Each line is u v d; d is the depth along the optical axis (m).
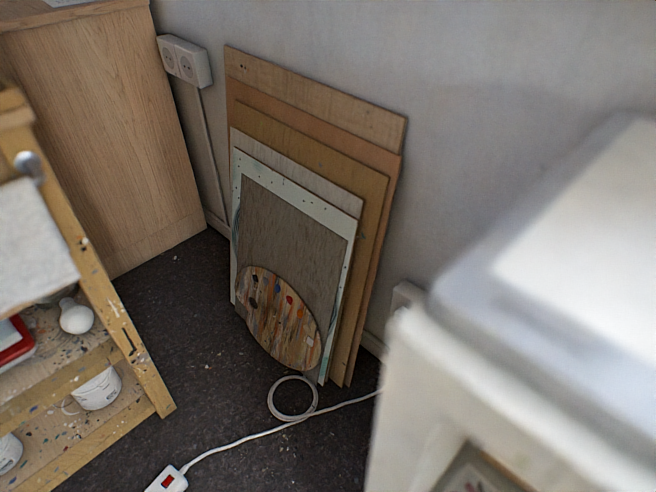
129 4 1.012
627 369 0.223
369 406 1.051
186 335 1.205
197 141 1.298
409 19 0.601
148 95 1.159
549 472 0.231
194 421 1.025
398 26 0.619
